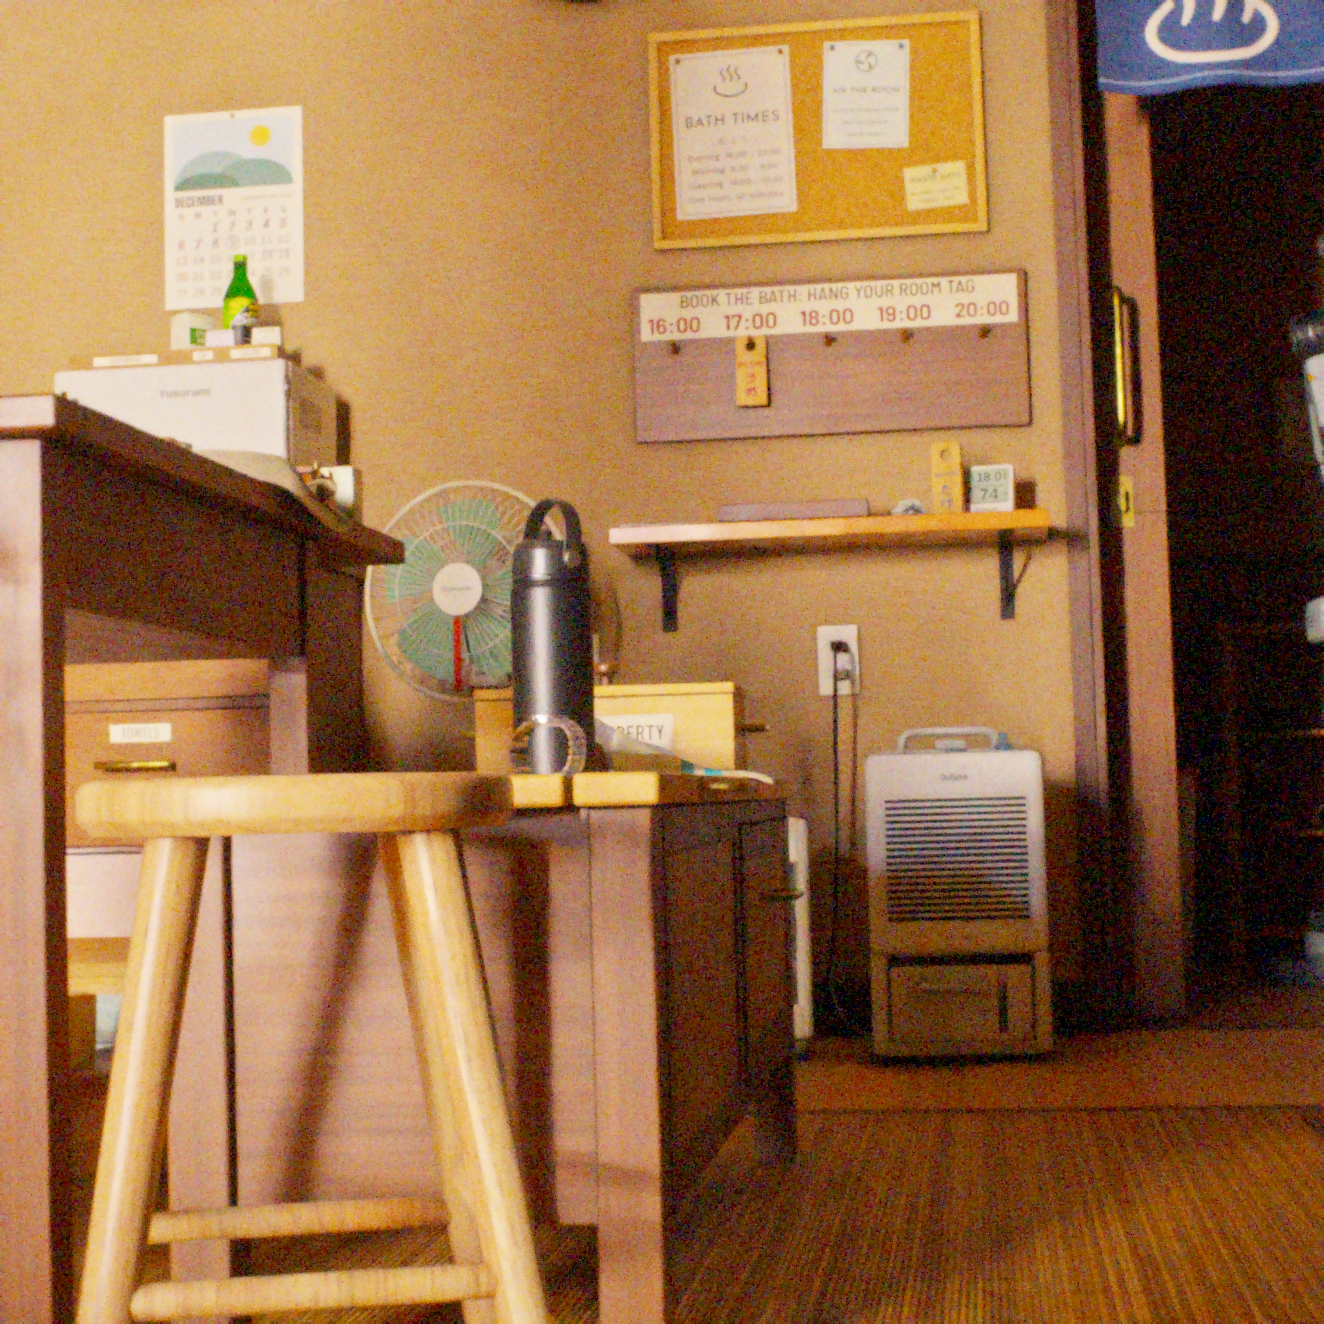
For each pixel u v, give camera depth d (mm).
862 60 3870
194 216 4039
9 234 4090
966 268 3834
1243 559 5287
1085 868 3739
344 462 3973
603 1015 1497
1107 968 3725
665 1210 1495
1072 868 3750
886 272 3854
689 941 1673
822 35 3884
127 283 4051
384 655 3652
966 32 3848
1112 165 3944
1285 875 5240
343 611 3840
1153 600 3890
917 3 3873
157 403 3625
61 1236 1685
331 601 3770
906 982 3369
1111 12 3775
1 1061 1679
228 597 2141
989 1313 1743
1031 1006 3350
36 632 1694
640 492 3893
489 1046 1238
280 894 1544
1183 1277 1849
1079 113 3814
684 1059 1623
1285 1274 1846
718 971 1848
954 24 3852
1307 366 4562
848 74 3873
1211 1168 2371
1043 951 3360
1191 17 3733
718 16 3923
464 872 1261
